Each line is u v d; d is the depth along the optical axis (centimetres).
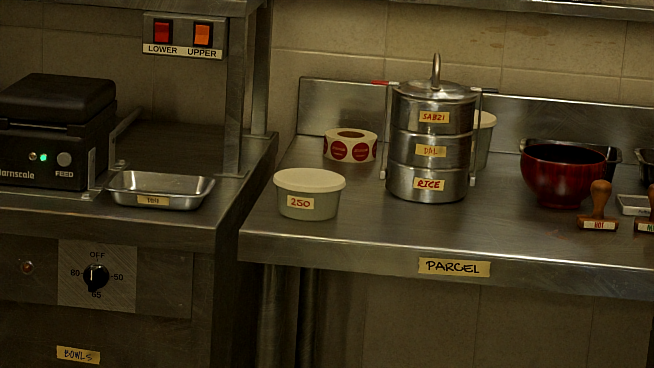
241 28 220.6
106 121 221.2
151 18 218.8
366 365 268.5
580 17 247.8
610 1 246.5
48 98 209.8
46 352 215.1
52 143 210.0
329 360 269.1
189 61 257.7
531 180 219.2
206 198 214.3
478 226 209.5
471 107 217.3
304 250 200.7
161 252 205.4
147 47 220.0
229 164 226.3
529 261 197.4
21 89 214.0
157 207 207.1
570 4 243.5
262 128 251.0
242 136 250.6
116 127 244.3
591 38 248.5
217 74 257.7
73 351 214.5
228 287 218.7
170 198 206.2
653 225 210.6
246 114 259.0
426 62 252.8
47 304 213.2
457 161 217.7
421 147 216.0
